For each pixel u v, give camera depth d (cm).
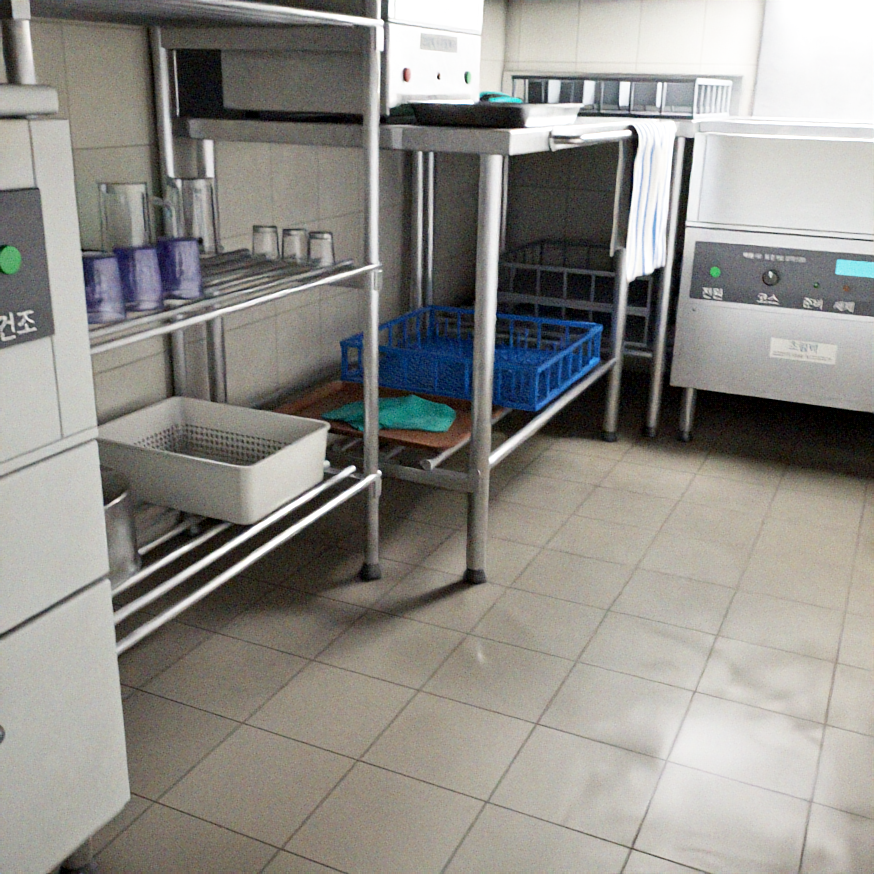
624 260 263.6
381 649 174.2
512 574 202.2
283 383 246.0
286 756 145.9
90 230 180.2
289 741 149.3
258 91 190.8
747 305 261.5
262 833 130.9
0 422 94.5
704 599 194.0
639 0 315.0
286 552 209.3
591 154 335.1
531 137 175.2
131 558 150.0
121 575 147.6
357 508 231.8
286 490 175.9
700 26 309.8
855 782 143.3
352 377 243.2
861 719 157.9
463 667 169.4
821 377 258.7
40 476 100.1
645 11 315.2
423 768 144.1
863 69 290.1
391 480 248.7
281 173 231.1
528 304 332.6
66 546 105.0
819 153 244.0
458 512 231.0
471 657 172.4
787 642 179.5
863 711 159.9
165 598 189.5
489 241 176.2
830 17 289.8
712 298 264.0
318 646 174.6
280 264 187.1
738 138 250.7
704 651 176.0
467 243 334.7
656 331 275.1
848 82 292.7
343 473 192.5
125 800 120.5
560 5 325.4
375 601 190.3
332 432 206.4
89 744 112.9
